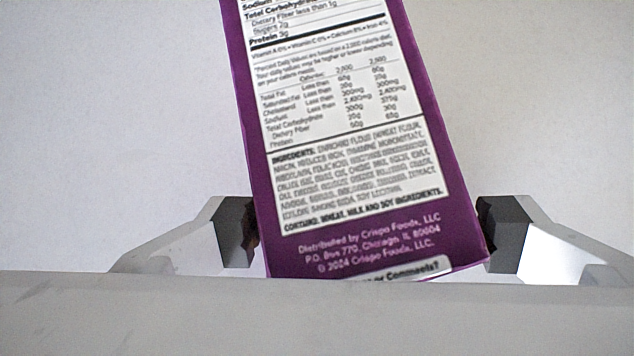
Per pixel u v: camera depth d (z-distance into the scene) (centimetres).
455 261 9.4
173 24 32.3
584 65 26.8
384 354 5.2
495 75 27.4
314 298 6.2
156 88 30.8
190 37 31.7
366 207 10.0
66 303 6.4
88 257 27.6
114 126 30.3
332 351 5.3
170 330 5.8
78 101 31.4
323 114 10.9
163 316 6.0
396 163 10.3
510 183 25.3
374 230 9.8
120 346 5.5
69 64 32.5
